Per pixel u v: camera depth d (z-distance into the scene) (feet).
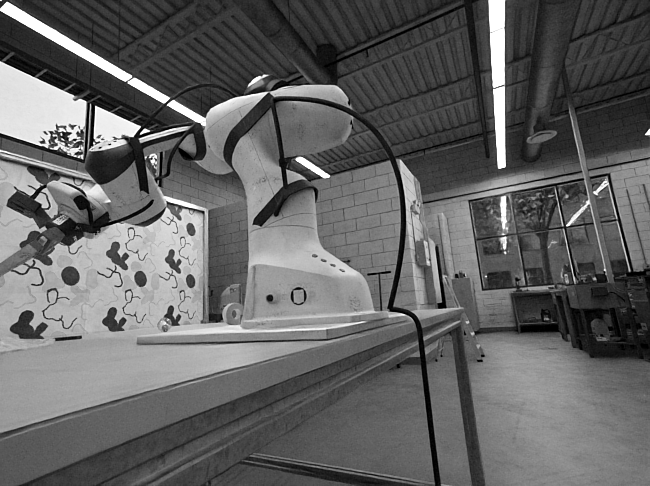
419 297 16.194
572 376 11.156
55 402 0.464
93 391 0.516
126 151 2.121
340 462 6.113
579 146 17.330
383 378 12.835
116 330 4.523
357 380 1.190
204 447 0.628
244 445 0.678
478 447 3.590
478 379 11.570
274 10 12.724
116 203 2.236
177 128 2.466
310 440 7.241
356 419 8.378
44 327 3.845
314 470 4.418
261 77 2.678
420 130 27.694
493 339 22.093
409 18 16.484
